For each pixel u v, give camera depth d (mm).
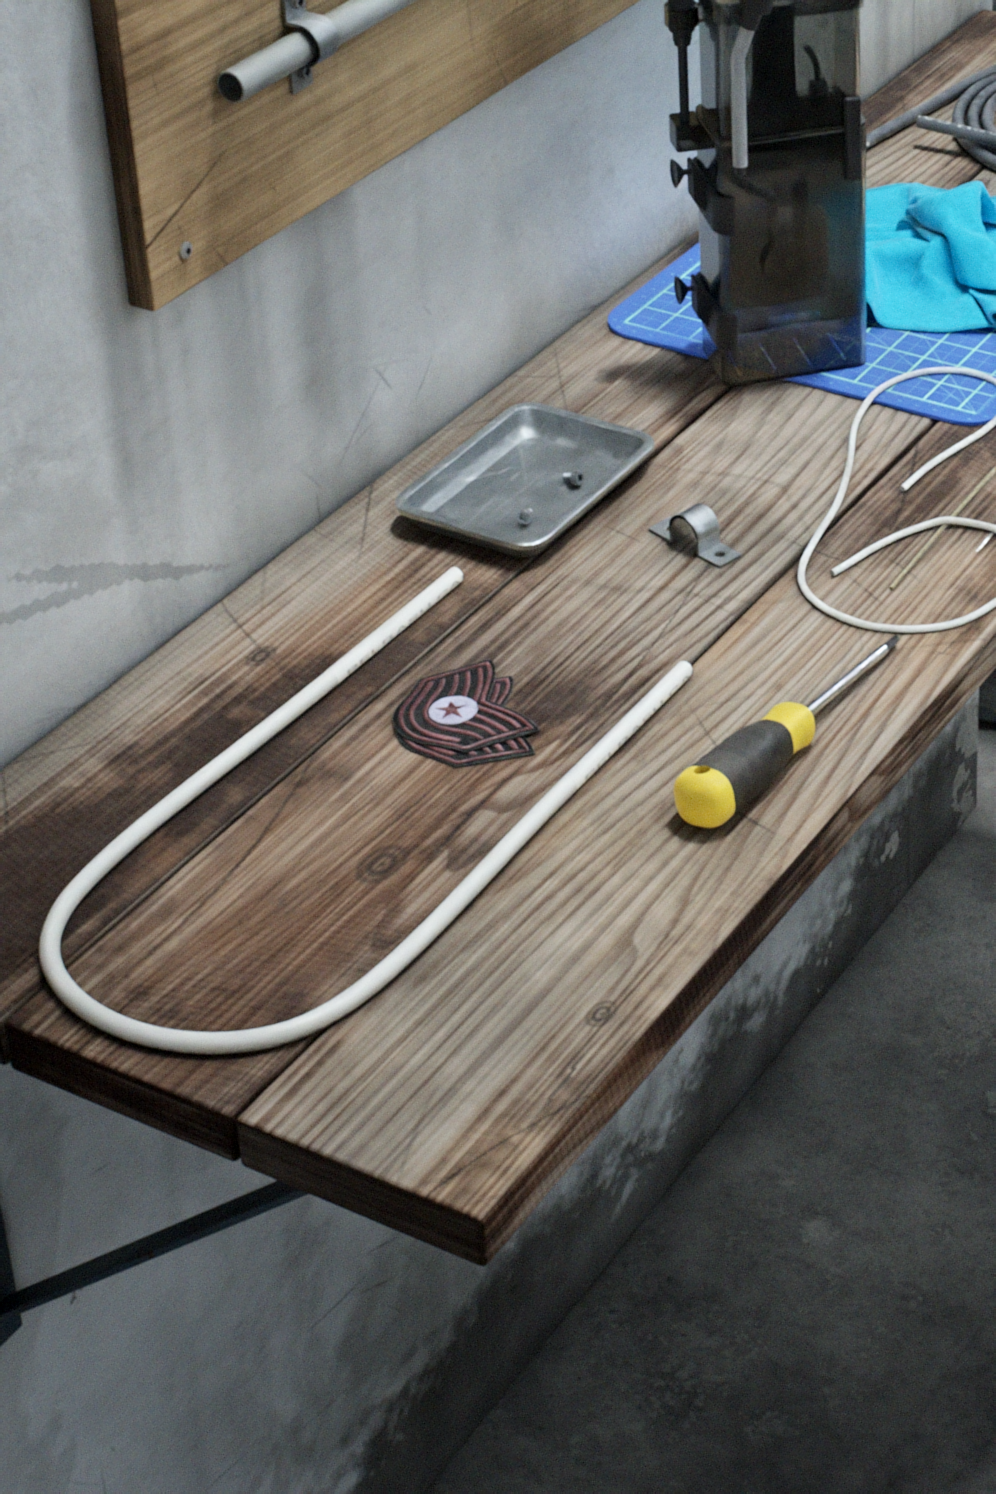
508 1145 1370
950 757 2895
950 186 2253
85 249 1594
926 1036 2697
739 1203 2517
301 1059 1420
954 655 1713
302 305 1780
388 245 1847
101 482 1649
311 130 1720
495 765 1622
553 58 1970
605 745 1622
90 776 1613
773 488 1873
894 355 2016
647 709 1653
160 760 1626
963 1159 2562
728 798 1560
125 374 1647
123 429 1656
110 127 1584
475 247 1936
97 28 1558
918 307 2074
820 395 1975
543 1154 1369
